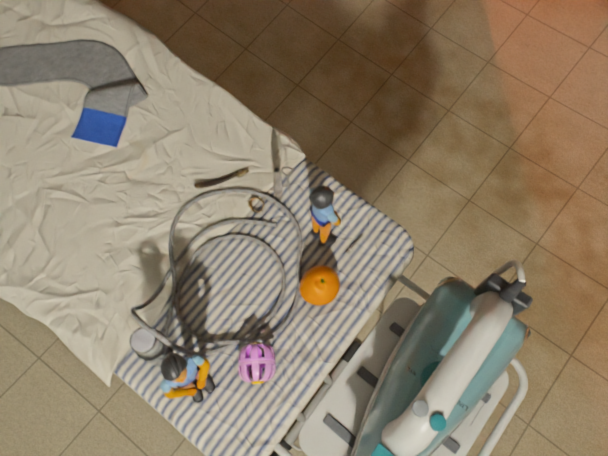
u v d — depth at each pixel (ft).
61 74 2.691
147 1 6.552
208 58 6.298
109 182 2.507
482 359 1.812
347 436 2.172
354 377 2.257
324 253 2.394
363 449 2.026
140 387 2.211
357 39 6.378
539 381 5.087
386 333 2.317
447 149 5.893
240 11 6.513
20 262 2.376
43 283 2.346
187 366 1.849
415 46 6.338
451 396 1.764
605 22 6.396
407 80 6.188
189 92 2.669
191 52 6.324
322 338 2.268
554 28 6.386
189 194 2.488
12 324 5.284
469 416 2.209
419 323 2.156
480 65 6.241
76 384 5.094
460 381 1.776
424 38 6.372
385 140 5.936
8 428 4.983
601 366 5.135
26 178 2.516
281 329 2.267
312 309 2.309
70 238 2.419
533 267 5.446
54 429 4.972
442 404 1.755
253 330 2.262
